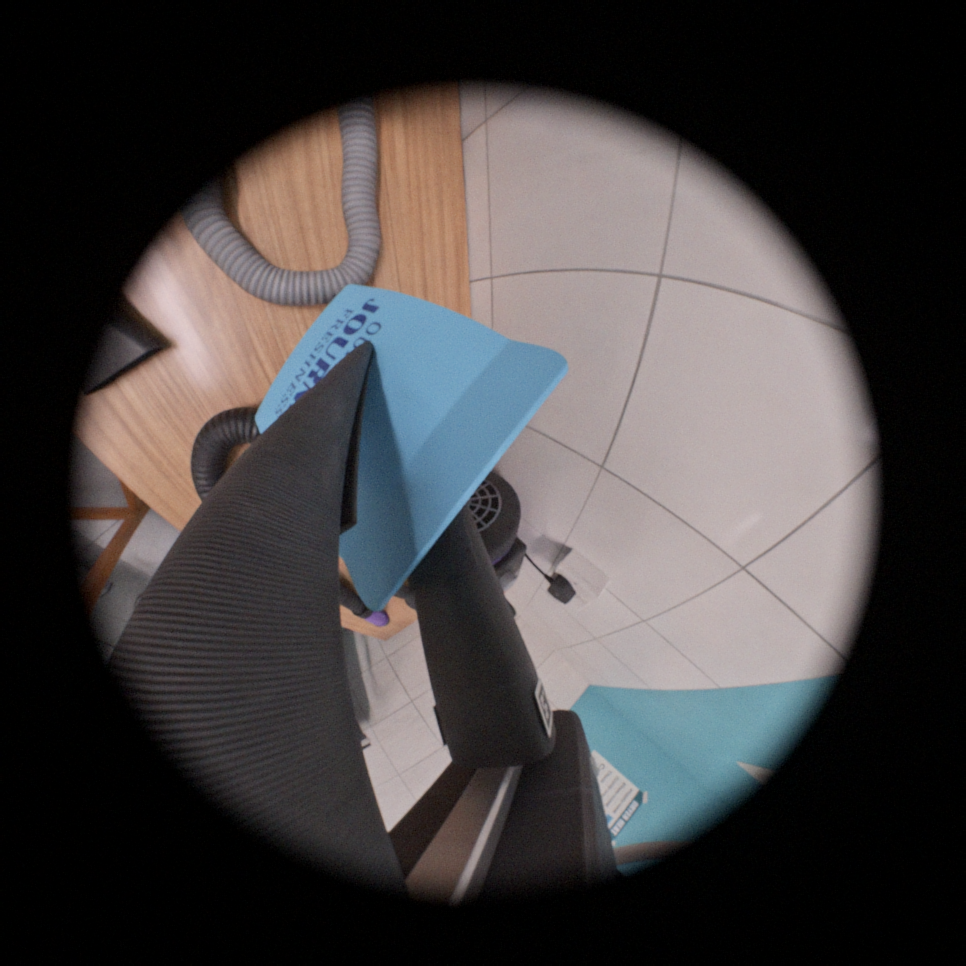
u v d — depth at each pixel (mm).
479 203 135
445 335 51
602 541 279
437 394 51
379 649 697
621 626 314
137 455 73
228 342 103
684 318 92
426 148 75
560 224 108
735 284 51
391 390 52
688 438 134
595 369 177
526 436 310
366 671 630
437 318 51
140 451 74
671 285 85
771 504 86
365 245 114
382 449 52
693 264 64
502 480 334
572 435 243
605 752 381
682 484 155
